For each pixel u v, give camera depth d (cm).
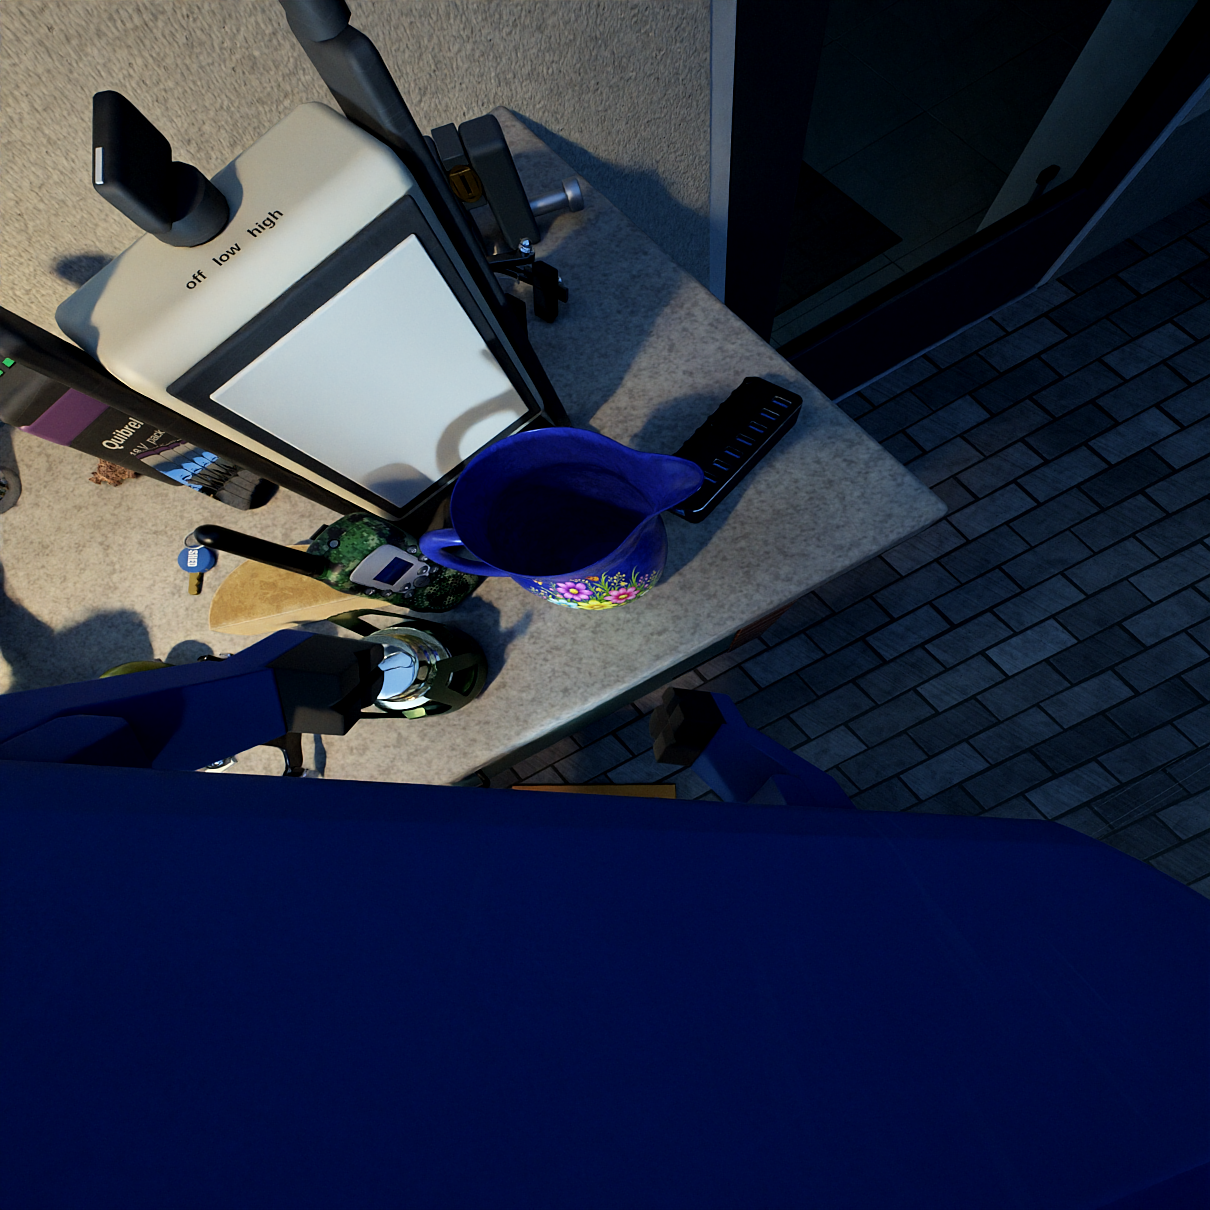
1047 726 101.3
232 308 14.5
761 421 28.5
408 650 26.4
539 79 34.3
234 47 26.8
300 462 19.9
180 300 14.1
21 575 36.2
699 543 30.7
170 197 13.2
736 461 28.5
